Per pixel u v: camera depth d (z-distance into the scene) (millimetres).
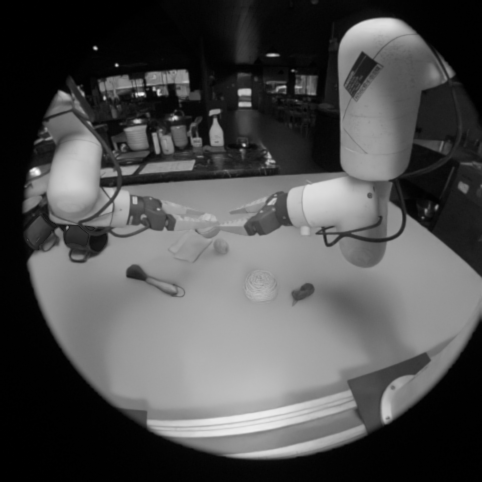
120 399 305
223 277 568
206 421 276
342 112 224
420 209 1804
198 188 1055
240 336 431
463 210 1223
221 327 447
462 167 1190
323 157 3404
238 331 440
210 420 278
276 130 6557
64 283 520
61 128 268
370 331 435
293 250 664
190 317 465
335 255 645
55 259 597
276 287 512
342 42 179
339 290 533
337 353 398
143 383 339
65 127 270
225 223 455
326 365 379
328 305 496
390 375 324
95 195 289
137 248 662
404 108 181
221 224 466
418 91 176
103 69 7973
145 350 394
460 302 477
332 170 3151
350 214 295
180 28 3880
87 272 563
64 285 514
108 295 502
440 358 206
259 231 381
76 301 476
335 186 306
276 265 608
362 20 2714
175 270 586
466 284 526
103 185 1092
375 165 226
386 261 621
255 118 9056
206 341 419
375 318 461
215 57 8343
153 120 1727
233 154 1449
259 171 1217
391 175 232
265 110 10284
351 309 485
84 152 286
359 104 194
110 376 339
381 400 287
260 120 8510
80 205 272
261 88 12187
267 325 453
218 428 272
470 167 1165
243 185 1091
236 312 479
